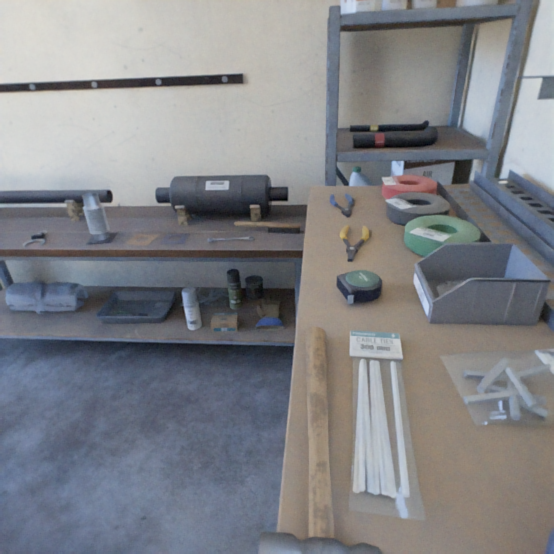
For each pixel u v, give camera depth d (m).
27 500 1.384
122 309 2.045
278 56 1.678
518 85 1.213
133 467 1.479
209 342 1.819
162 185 2.004
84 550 1.234
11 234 1.775
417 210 0.938
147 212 1.956
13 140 1.965
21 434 1.633
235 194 1.713
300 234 1.642
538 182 1.096
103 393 1.816
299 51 1.662
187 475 1.441
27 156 1.998
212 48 1.687
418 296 0.697
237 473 1.440
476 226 0.895
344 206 1.115
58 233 1.762
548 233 0.799
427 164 1.571
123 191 2.039
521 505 0.375
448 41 1.596
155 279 2.282
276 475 1.426
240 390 1.796
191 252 1.567
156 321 1.920
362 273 0.707
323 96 1.736
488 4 1.141
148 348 2.086
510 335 0.594
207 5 1.615
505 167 1.293
